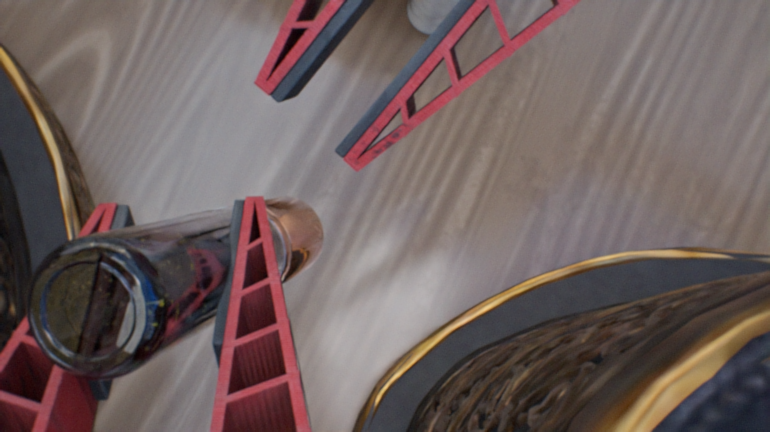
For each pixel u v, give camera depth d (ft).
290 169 1.103
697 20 1.166
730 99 1.151
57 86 1.102
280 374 0.454
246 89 1.116
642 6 1.164
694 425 0.339
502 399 0.578
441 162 1.116
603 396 0.386
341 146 0.468
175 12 1.126
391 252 1.094
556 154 1.126
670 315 0.432
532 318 0.984
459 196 1.110
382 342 1.076
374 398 0.960
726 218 1.126
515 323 0.982
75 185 1.010
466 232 1.103
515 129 1.128
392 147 1.115
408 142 1.117
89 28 1.116
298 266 0.627
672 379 0.342
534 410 0.479
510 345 0.848
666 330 0.408
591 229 1.113
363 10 0.480
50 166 0.979
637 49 1.155
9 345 0.432
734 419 0.340
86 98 1.102
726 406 0.340
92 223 0.496
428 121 1.123
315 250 0.670
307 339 1.071
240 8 1.132
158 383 1.053
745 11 1.172
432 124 1.123
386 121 0.461
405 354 1.042
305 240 0.634
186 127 1.104
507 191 1.115
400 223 1.100
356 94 1.123
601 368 0.417
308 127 1.113
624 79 1.147
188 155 1.098
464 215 1.107
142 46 1.116
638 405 0.342
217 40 1.123
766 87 1.157
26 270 0.946
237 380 0.431
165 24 1.123
